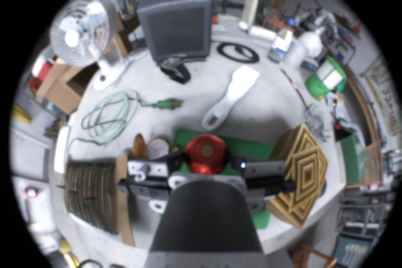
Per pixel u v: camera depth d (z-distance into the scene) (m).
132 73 0.276
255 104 0.247
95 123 0.220
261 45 0.396
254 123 0.232
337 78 0.149
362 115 0.532
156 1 0.093
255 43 0.390
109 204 0.145
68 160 0.179
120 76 0.271
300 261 0.453
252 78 0.211
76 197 0.132
